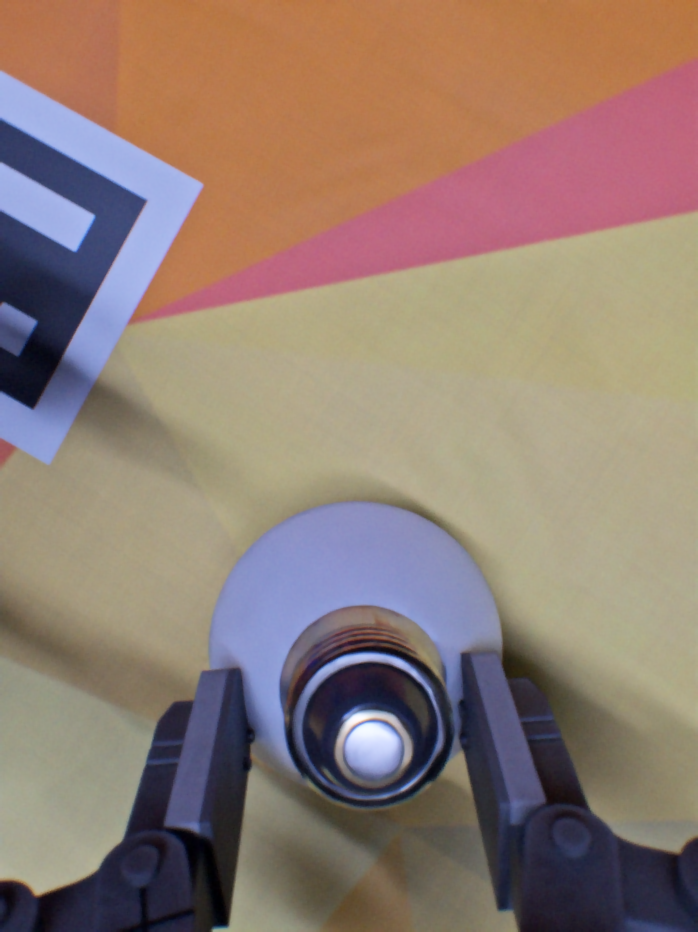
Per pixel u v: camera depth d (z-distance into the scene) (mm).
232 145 198
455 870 199
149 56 199
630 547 196
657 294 195
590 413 196
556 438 196
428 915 199
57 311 201
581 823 100
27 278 201
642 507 196
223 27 198
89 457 201
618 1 194
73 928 98
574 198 195
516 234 196
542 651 197
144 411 200
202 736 123
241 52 198
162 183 199
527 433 196
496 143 196
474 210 196
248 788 201
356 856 200
